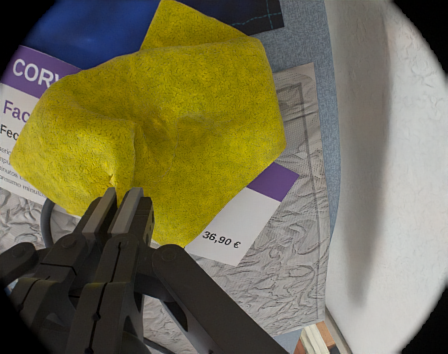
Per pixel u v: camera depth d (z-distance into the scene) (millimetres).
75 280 76
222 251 180
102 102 113
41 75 106
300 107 138
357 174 245
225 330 54
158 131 117
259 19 113
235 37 113
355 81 196
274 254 192
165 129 111
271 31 117
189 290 64
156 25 103
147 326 215
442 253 146
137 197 105
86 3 96
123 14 103
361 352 359
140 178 119
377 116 184
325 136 151
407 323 206
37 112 99
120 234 81
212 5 107
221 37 111
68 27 100
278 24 115
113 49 109
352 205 276
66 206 126
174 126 112
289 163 155
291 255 196
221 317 57
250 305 221
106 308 51
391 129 172
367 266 278
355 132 224
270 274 204
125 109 115
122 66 101
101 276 64
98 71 102
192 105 101
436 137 130
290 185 161
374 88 175
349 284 352
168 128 110
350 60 192
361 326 340
